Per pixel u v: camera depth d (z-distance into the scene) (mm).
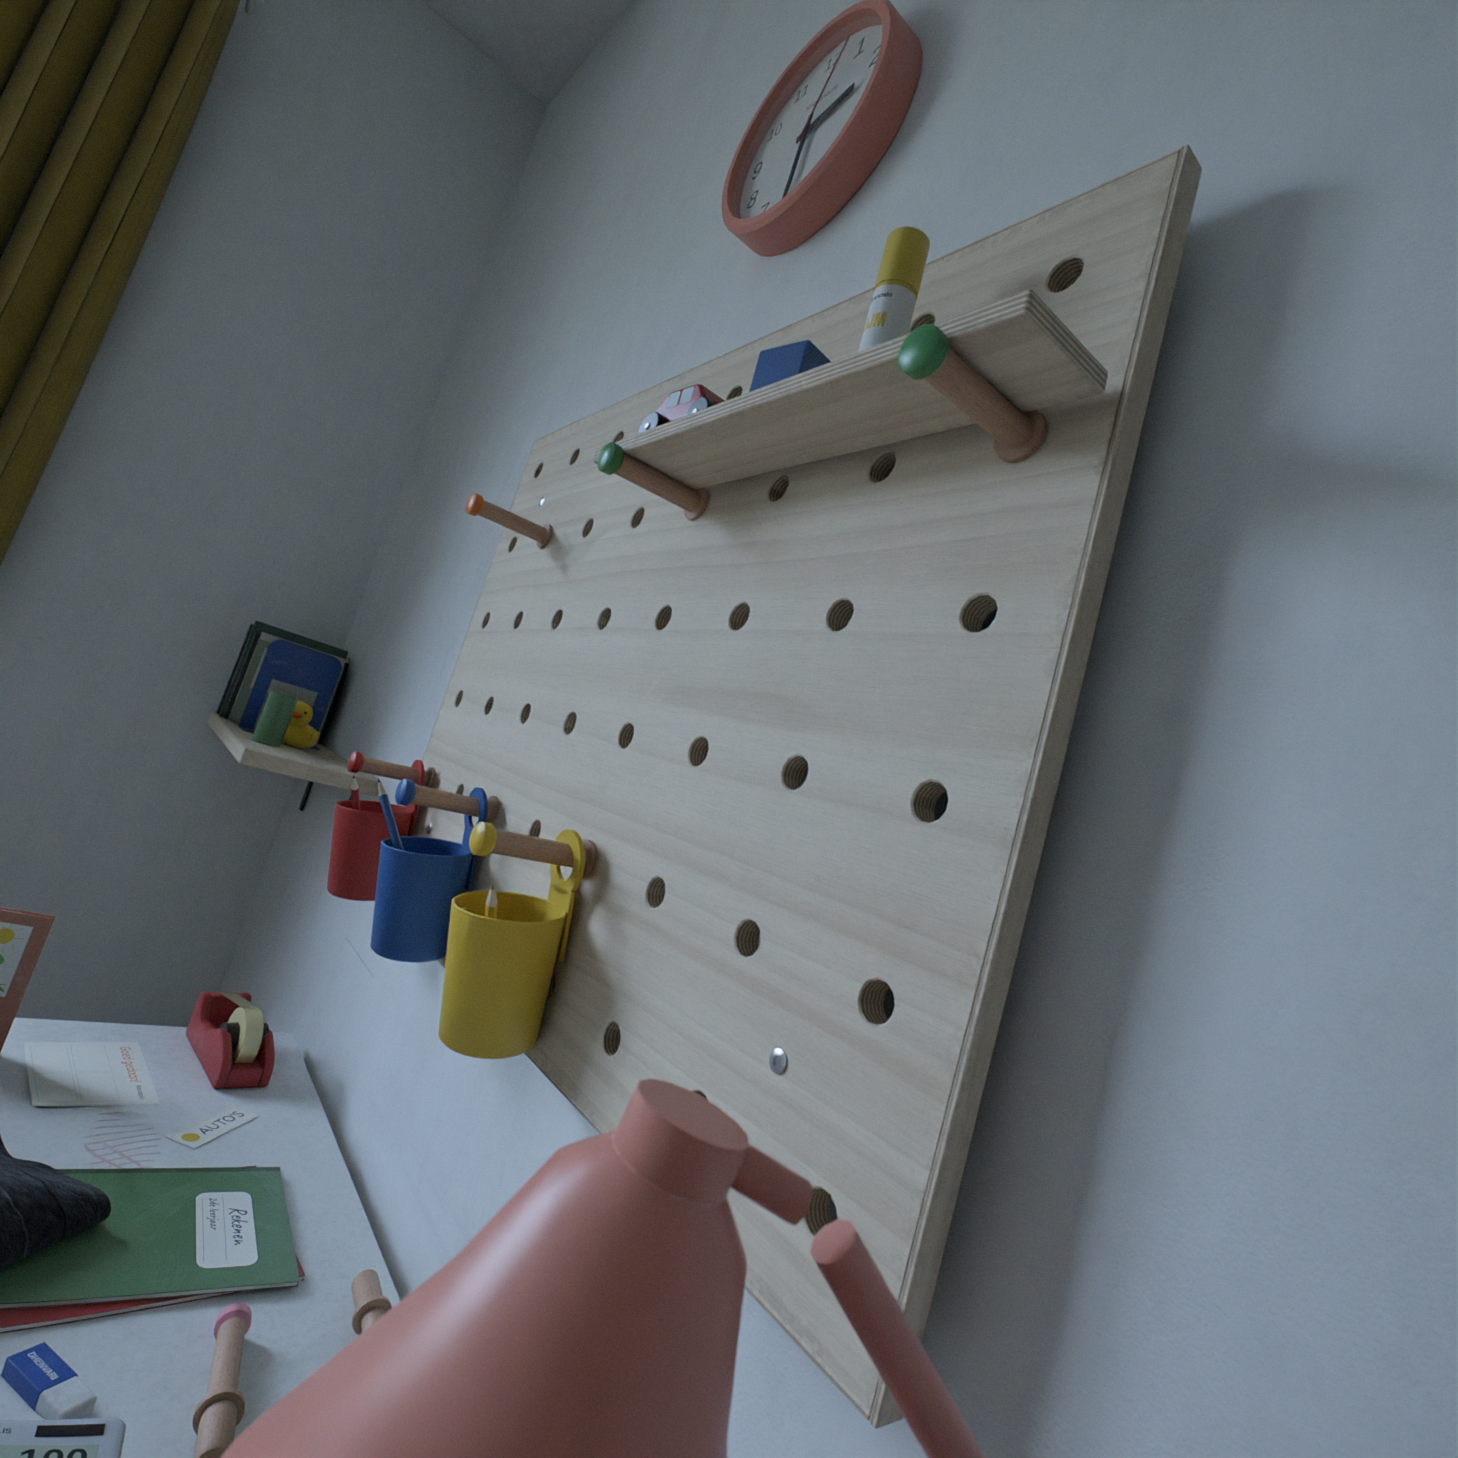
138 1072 859
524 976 532
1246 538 348
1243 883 308
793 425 477
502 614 893
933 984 348
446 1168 695
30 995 1407
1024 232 452
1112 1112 317
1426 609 291
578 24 1630
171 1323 556
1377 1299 245
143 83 1364
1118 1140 312
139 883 1491
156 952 1515
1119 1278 298
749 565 556
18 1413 456
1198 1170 290
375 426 1686
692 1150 162
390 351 1694
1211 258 404
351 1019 979
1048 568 370
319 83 1580
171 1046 936
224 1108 841
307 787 1513
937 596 416
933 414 422
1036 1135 336
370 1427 142
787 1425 380
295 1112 876
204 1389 514
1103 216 411
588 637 711
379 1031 901
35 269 1281
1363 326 338
